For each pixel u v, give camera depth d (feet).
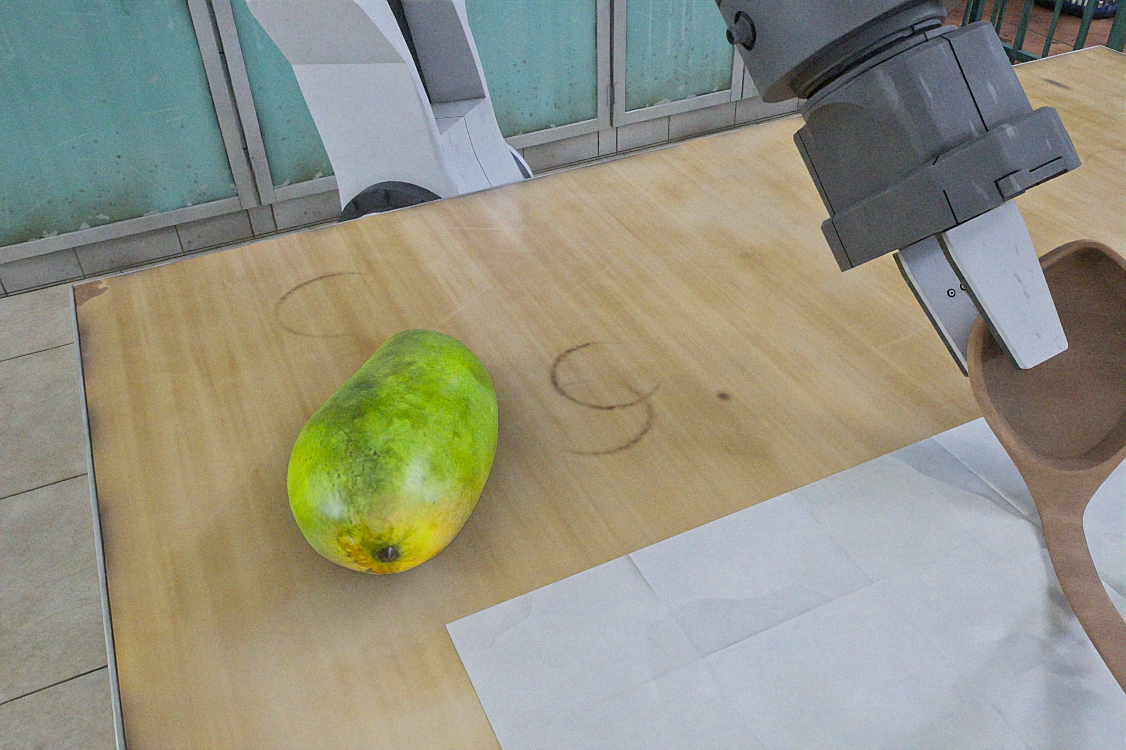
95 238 6.315
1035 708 1.006
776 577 1.155
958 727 0.991
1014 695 1.018
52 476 4.945
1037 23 10.129
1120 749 0.966
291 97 6.375
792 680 1.040
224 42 5.992
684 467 1.313
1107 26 9.996
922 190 1.113
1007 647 1.067
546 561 1.186
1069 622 1.091
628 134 7.760
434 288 1.696
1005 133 1.045
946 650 1.066
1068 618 1.095
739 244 1.789
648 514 1.245
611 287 1.682
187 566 1.195
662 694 1.031
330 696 1.042
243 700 1.041
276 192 6.677
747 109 8.143
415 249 1.807
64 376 5.630
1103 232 1.787
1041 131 1.052
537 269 1.737
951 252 1.176
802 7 1.135
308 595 1.154
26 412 5.371
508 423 1.397
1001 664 1.049
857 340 1.537
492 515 1.251
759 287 1.669
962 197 1.071
